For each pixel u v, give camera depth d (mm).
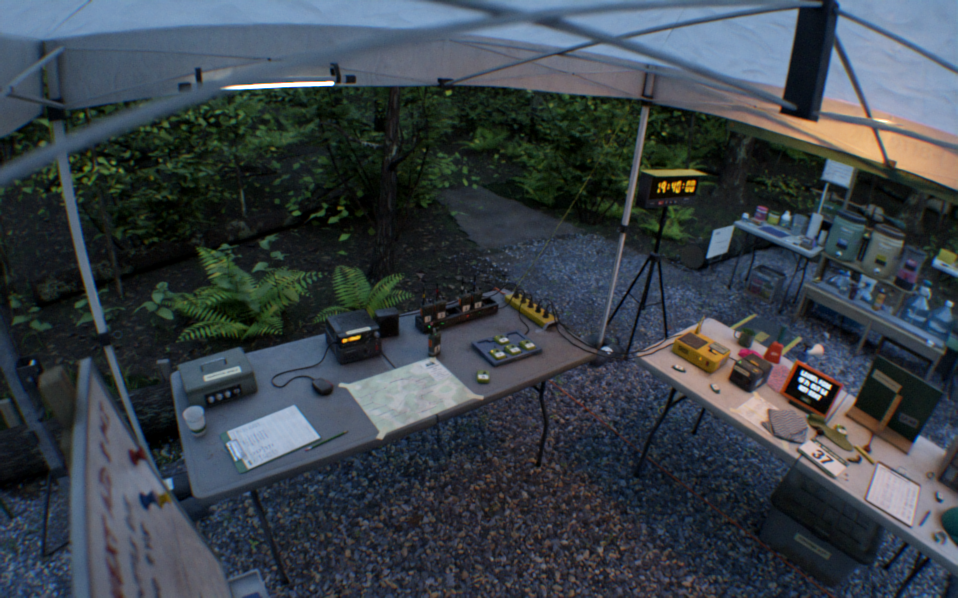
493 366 2136
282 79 1533
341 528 2100
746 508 2353
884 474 1579
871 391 1881
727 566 2023
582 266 5206
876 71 1523
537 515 2280
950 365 3504
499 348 2229
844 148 1996
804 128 2138
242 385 1754
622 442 2805
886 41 1325
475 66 2111
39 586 1430
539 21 442
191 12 1280
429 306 2308
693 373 2201
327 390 1843
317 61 329
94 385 636
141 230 3691
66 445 533
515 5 1745
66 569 1554
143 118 272
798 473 2182
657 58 574
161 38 1320
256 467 1467
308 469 1535
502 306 2643
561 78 2437
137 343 3144
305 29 1606
